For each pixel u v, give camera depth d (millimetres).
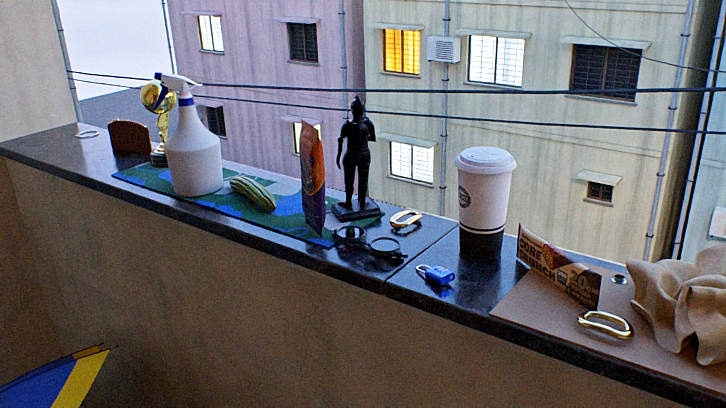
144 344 1561
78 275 1657
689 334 729
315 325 1109
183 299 1361
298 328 1143
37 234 1729
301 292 1100
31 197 1664
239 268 1189
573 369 811
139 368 1632
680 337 738
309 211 1069
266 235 1091
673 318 777
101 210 1446
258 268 1152
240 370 1322
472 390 934
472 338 898
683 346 742
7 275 1760
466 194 948
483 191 931
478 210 947
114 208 1404
